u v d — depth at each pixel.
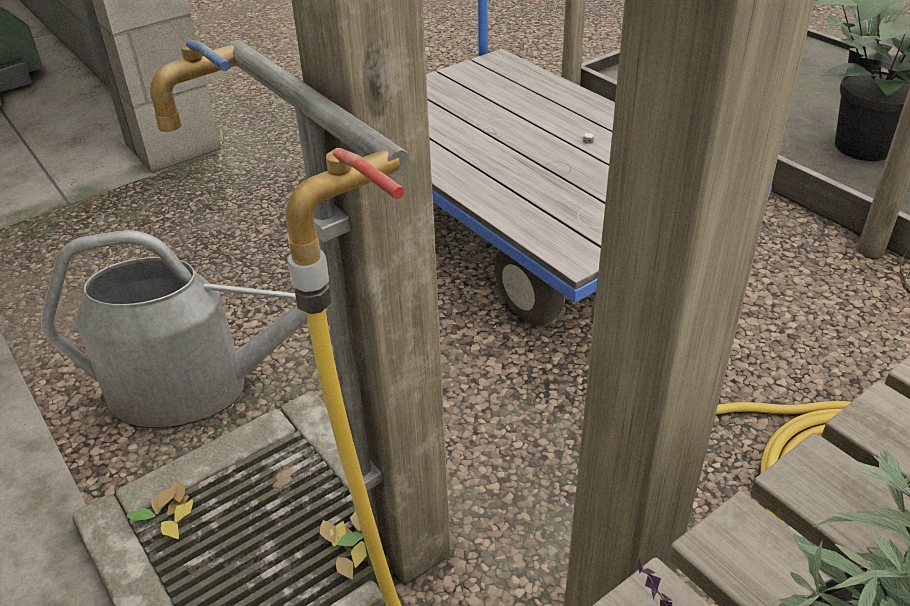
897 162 1.888
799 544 0.391
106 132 2.679
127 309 1.518
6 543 1.472
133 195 2.376
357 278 1.007
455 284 2.015
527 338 1.858
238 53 0.948
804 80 2.740
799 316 1.889
